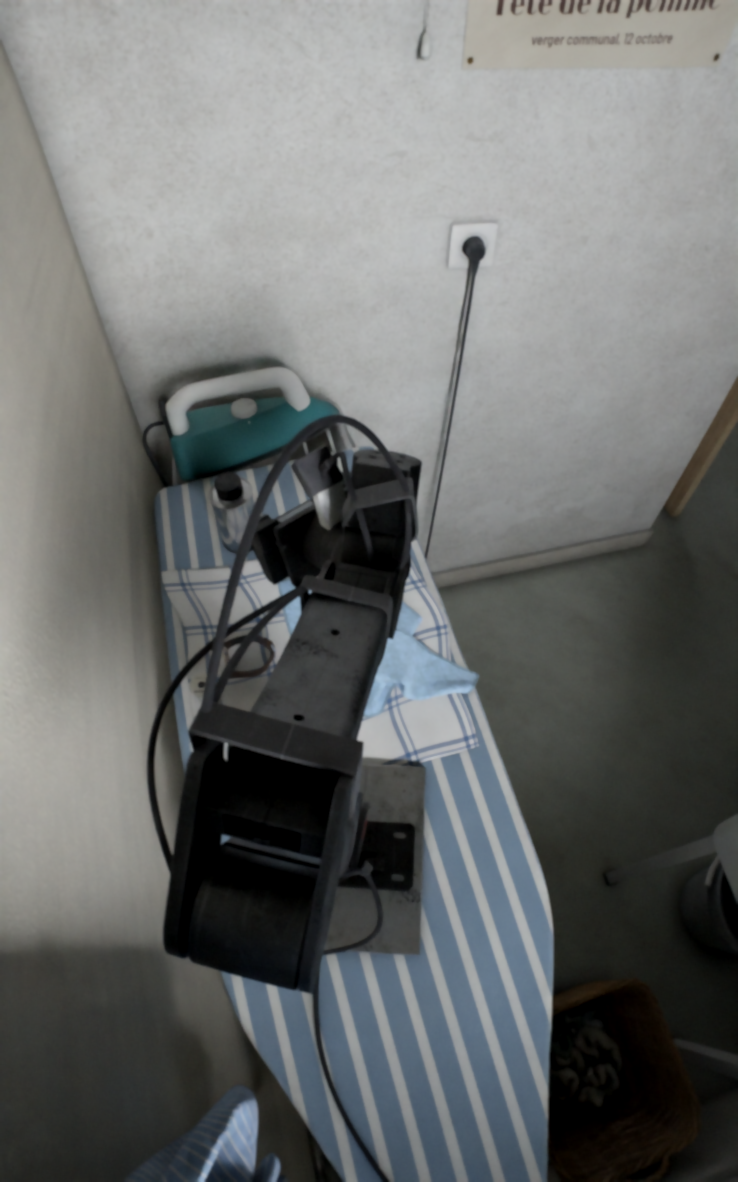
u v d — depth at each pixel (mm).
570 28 680
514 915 624
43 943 356
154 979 537
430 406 1249
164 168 732
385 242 913
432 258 955
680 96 778
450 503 1549
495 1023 564
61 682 511
